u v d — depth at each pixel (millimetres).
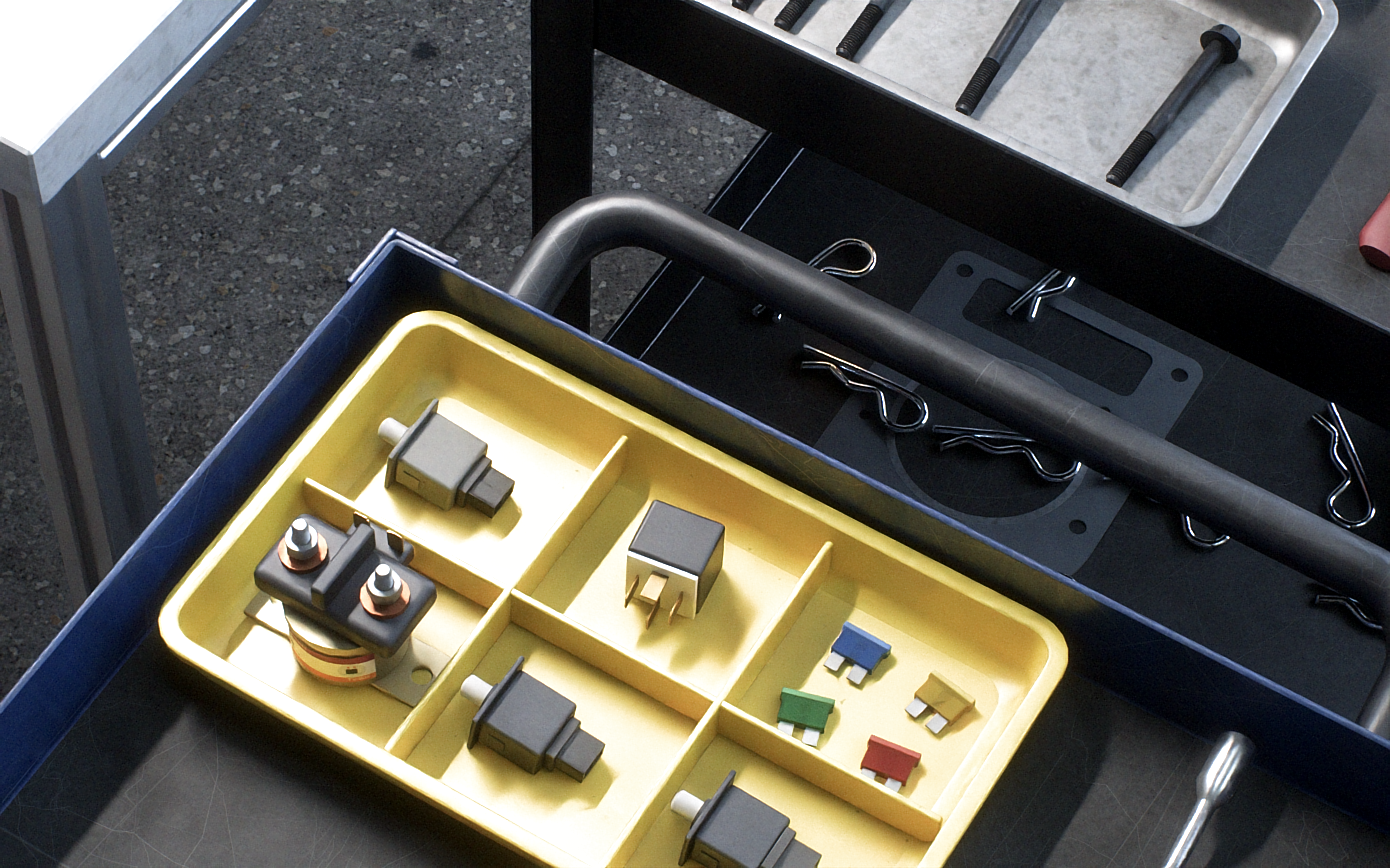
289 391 1156
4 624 2072
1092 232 1227
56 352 1254
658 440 1161
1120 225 1215
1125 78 1305
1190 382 1639
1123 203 1207
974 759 1114
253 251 2253
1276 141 1293
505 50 2367
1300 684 1538
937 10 1324
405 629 1094
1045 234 1244
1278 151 1290
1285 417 1629
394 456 1156
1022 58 1310
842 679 1133
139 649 1136
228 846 1092
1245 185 1279
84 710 1121
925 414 1617
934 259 1681
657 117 2334
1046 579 1108
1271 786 1116
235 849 1091
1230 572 1574
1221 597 1565
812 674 1134
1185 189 1273
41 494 2131
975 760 1114
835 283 1178
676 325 1651
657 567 1126
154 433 2162
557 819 1098
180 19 1177
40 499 2129
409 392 1196
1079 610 1111
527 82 2350
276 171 2295
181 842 1092
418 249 1179
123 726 1118
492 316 1180
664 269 1609
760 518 1158
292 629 1106
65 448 1329
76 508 1364
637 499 1174
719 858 1074
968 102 1286
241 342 2208
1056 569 1571
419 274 1187
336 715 1119
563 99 1348
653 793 1082
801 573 1157
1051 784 1115
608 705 1124
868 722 1123
